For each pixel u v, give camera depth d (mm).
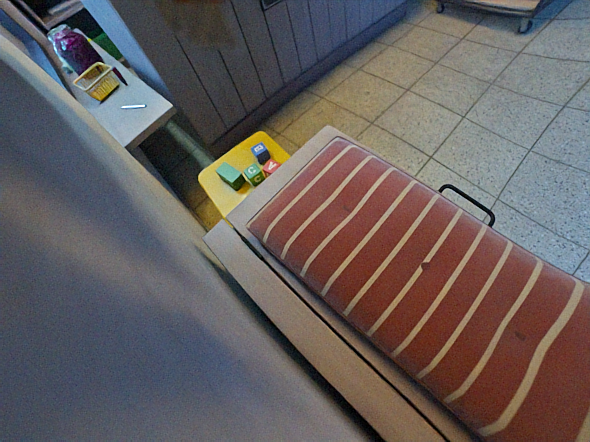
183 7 123
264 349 340
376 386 347
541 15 1246
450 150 997
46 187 167
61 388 77
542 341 287
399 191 422
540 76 1065
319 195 455
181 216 727
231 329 298
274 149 807
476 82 1133
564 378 266
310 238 421
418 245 379
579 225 756
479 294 322
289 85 1261
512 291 313
